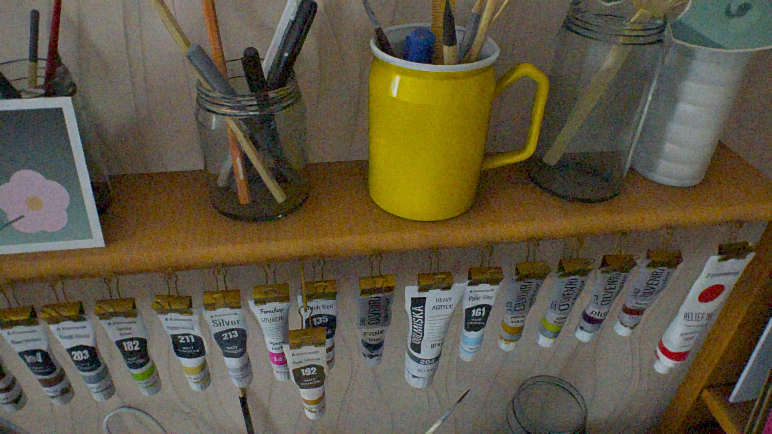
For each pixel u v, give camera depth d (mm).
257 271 545
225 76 395
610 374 753
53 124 347
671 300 680
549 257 601
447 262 580
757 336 678
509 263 596
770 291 628
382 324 446
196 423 668
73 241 380
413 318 440
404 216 419
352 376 663
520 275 424
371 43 379
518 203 444
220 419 671
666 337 528
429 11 424
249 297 563
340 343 626
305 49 426
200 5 394
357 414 710
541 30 448
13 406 430
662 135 455
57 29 332
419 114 367
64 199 367
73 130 351
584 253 606
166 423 659
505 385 726
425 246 416
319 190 450
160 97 429
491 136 499
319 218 419
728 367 708
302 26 375
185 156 461
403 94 364
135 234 397
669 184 470
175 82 424
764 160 571
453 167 393
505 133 500
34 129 346
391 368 667
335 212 426
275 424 694
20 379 578
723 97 423
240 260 395
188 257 387
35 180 359
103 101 423
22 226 370
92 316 544
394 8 419
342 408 697
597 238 596
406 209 415
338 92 451
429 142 378
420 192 403
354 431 731
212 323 412
